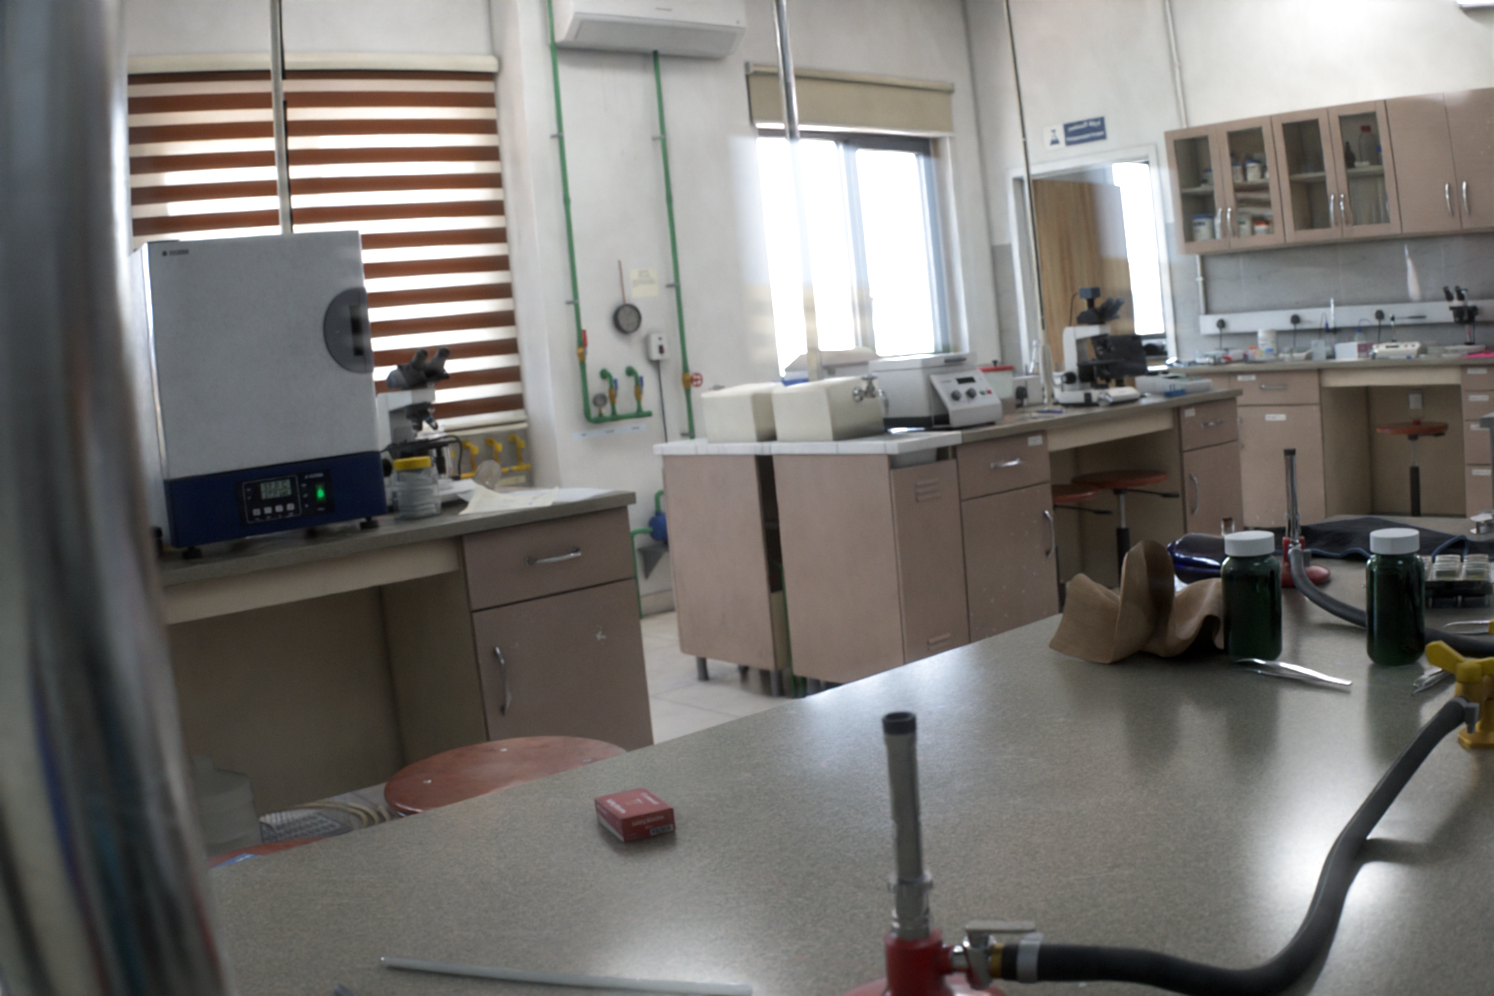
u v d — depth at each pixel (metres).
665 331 6.140
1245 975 0.505
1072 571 5.209
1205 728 0.908
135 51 4.738
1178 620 1.171
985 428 4.071
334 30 5.301
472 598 2.887
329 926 0.700
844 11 7.183
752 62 6.768
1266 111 6.376
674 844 0.801
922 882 0.525
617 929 0.679
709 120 6.272
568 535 3.042
